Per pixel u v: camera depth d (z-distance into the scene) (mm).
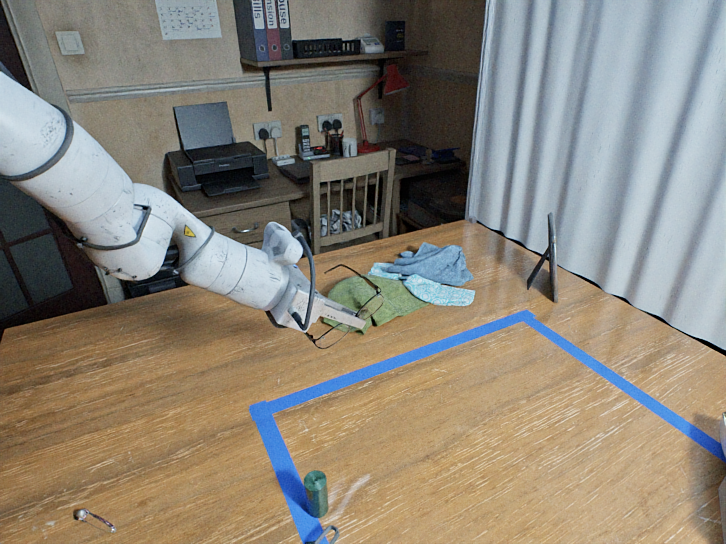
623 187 1008
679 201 911
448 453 710
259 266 563
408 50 2380
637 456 698
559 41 1065
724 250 859
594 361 887
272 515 628
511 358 901
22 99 327
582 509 626
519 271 1200
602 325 988
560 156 1148
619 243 1042
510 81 1235
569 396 809
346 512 629
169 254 2290
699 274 906
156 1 1961
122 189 412
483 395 815
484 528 606
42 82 1889
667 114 894
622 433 736
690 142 864
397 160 2373
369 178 2132
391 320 1021
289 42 2014
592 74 1006
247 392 835
